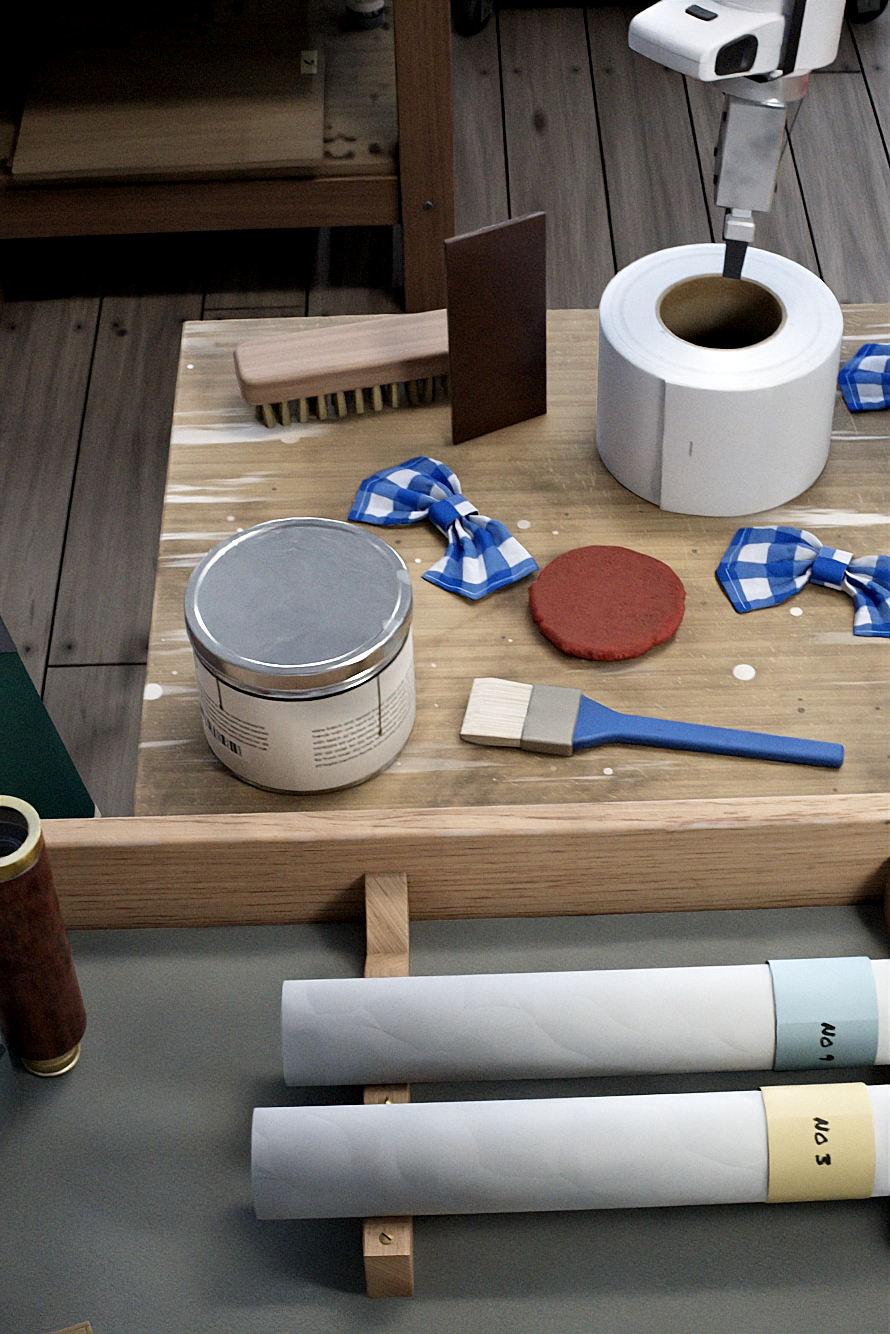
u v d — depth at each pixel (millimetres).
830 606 1425
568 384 1576
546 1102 1089
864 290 3156
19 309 3127
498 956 1238
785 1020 1123
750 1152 1070
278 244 3228
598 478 1508
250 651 1256
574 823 1211
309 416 1552
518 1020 1121
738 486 1463
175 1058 1190
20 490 2864
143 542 2796
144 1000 1216
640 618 1397
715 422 1425
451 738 1348
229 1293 1095
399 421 1548
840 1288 1097
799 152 3396
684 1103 1085
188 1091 1176
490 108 3478
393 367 1529
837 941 1244
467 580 1429
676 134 3427
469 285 1448
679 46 1300
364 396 1567
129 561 2772
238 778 1324
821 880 1246
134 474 2884
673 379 1413
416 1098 1174
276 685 1249
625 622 1395
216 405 1561
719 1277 1102
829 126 3447
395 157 2965
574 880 1237
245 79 3058
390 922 1223
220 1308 1089
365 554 1310
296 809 1310
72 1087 1177
